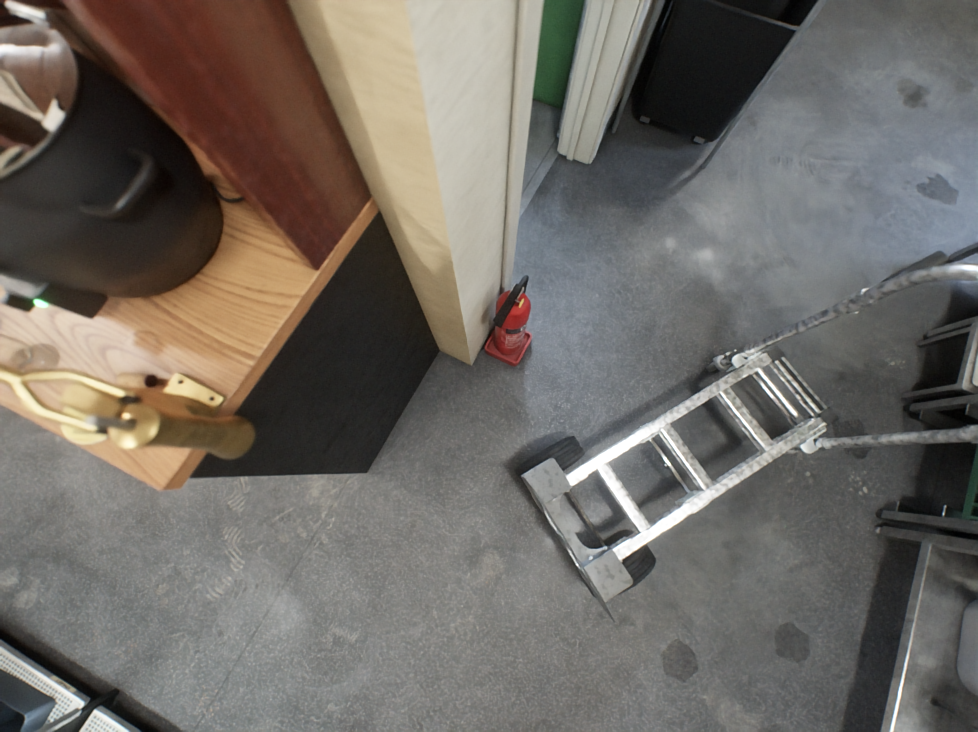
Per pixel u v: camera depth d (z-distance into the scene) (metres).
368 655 1.407
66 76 0.451
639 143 1.998
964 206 1.906
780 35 1.429
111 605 1.446
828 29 2.198
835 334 1.734
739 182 1.940
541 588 1.466
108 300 0.682
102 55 0.704
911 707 1.211
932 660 1.243
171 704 1.369
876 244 1.852
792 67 2.130
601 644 1.420
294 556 1.490
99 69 0.508
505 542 1.507
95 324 0.670
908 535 1.404
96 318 0.673
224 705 1.368
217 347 0.661
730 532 1.520
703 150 1.989
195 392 0.628
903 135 2.014
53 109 0.438
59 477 1.562
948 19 2.219
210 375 0.648
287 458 0.915
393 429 1.617
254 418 0.727
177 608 1.444
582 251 1.835
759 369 1.501
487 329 1.616
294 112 0.502
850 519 1.535
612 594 1.210
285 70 0.465
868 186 1.935
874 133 2.017
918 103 2.066
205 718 1.359
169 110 0.391
